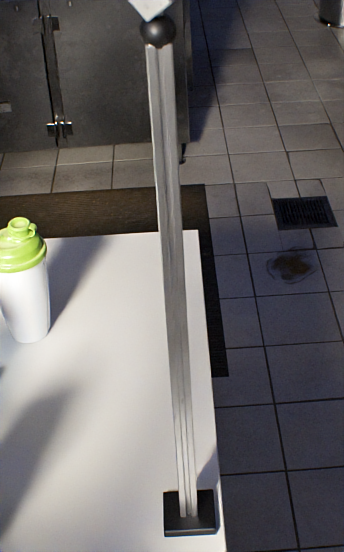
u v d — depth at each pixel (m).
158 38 0.590
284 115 3.359
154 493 0.976
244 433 1.981
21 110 2.881
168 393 1.112
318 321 2.301
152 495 0.974
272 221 2.722
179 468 0.879
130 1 0.570
